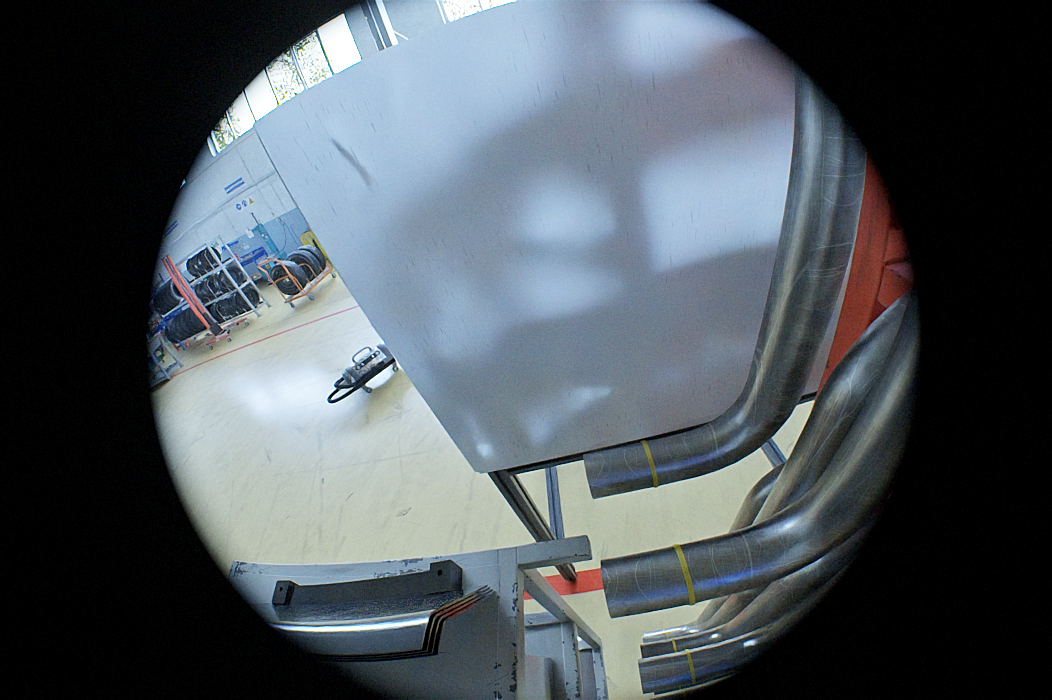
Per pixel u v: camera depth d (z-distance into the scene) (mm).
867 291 274
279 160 370
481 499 1718
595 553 1355
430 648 269
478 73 335
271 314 5944
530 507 916
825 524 186
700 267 490
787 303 208
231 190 7783
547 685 590
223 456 2703
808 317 203
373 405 2653
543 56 330
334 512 1897
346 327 4157
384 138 369
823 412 214
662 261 480
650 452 312
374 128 362
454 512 1699
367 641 257
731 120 370
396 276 473
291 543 1783
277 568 557
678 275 497
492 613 424
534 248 459
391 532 1696
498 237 450
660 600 223
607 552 1344
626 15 305
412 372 576
